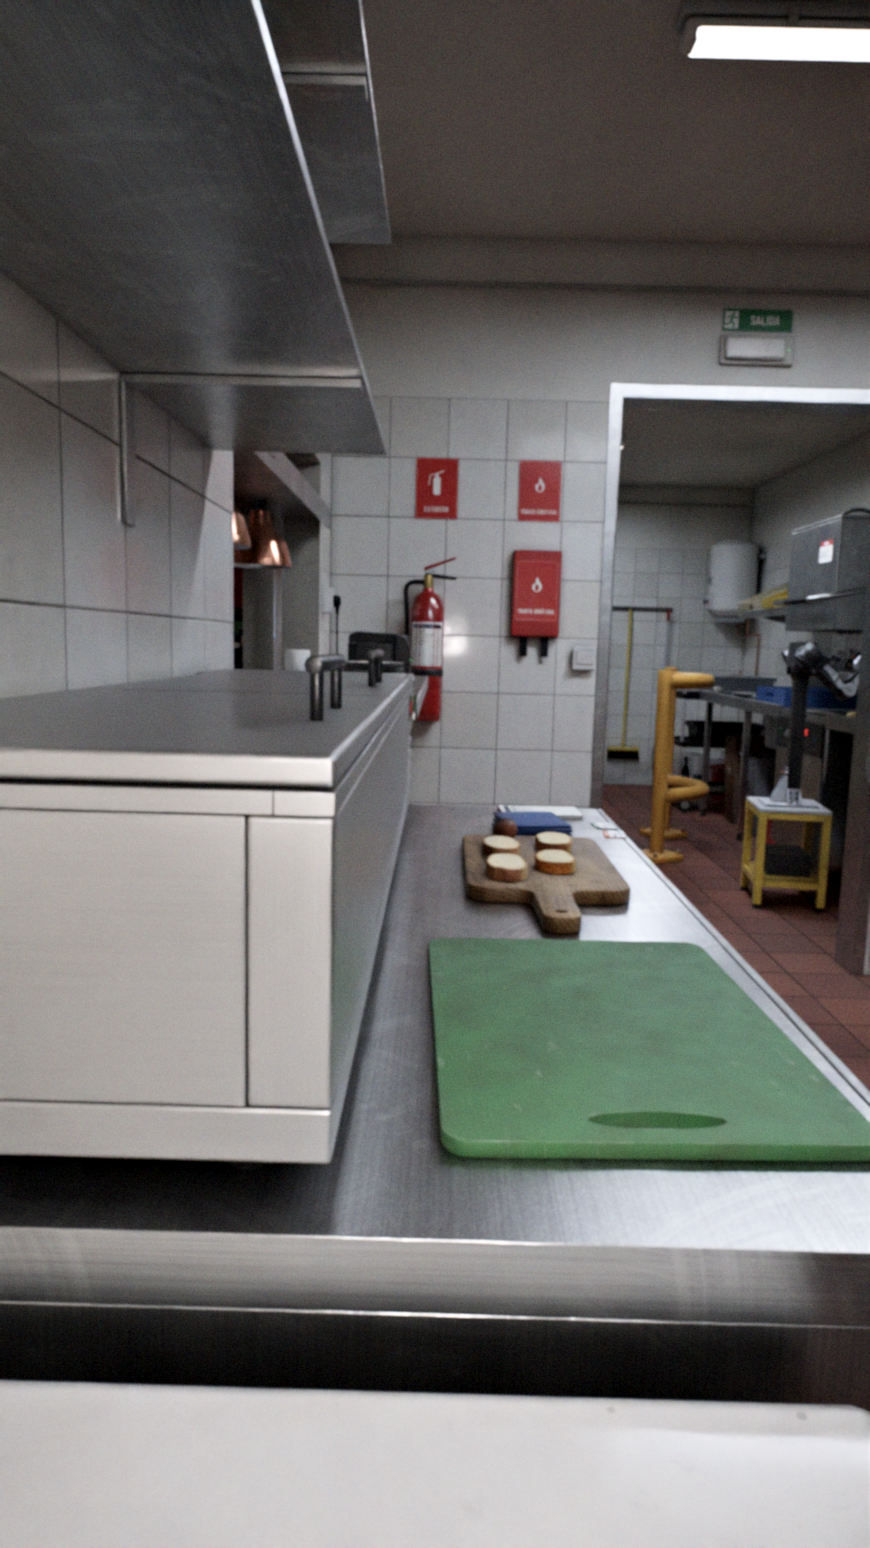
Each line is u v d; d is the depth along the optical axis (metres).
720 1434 0.421
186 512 1.499
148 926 0.472
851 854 3.623
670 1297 0.475
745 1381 0.481
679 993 0.787
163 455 1.369
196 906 0.470
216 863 0.467
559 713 3.474
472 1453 0.408
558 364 3.308
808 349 3.295
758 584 7.942
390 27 2.150
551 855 1.194
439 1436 0.416
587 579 3.408
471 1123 0.565
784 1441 0.418
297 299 0.909
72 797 0.463
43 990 0.477
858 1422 0.430
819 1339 0.477
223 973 0.475
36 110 0.592
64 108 0.588
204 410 1.364
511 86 2.365
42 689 0.976
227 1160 0.489
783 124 2.504
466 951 0.880
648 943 0.918
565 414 3.331
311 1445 0.410
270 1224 0.481
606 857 1.257
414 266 3.268
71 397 1.030
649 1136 0.555
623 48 2.204
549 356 3.305
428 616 3.303
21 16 0.502
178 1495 0.384
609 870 1.184
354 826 0.573
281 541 2.733
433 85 2.370
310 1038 0.479
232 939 0.472
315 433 1.497
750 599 6.768
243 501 2.778
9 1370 0.483
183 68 0.544
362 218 1.513
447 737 3.489
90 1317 0.479
